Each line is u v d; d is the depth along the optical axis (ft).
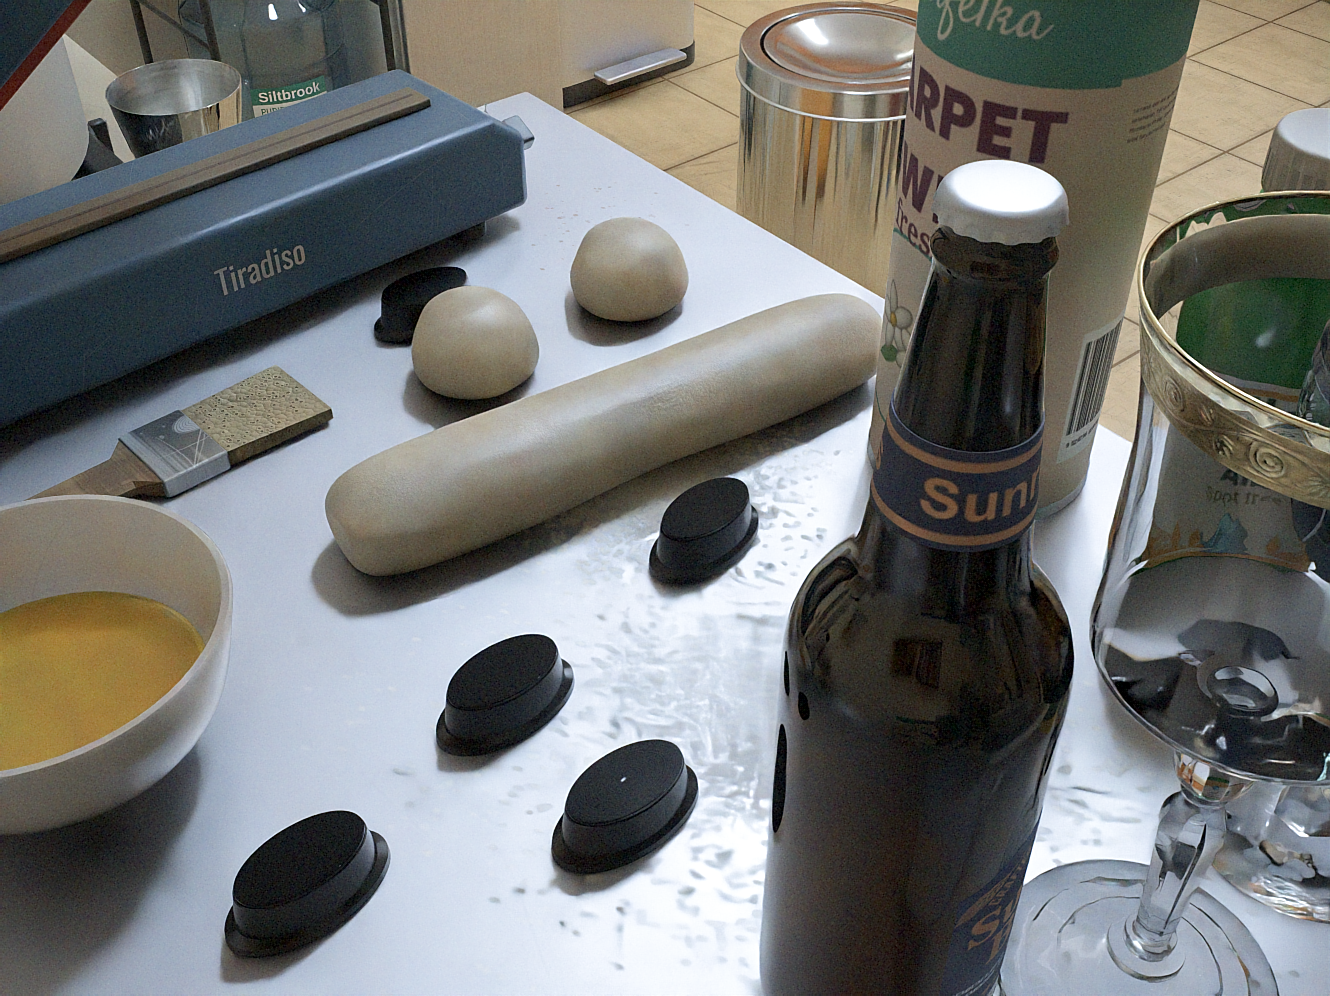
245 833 1.397
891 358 1.702
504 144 2.188
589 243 2.043
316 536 1.728
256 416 1.868
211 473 1.806
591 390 1.748
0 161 2.464
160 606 1.513
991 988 1.132
